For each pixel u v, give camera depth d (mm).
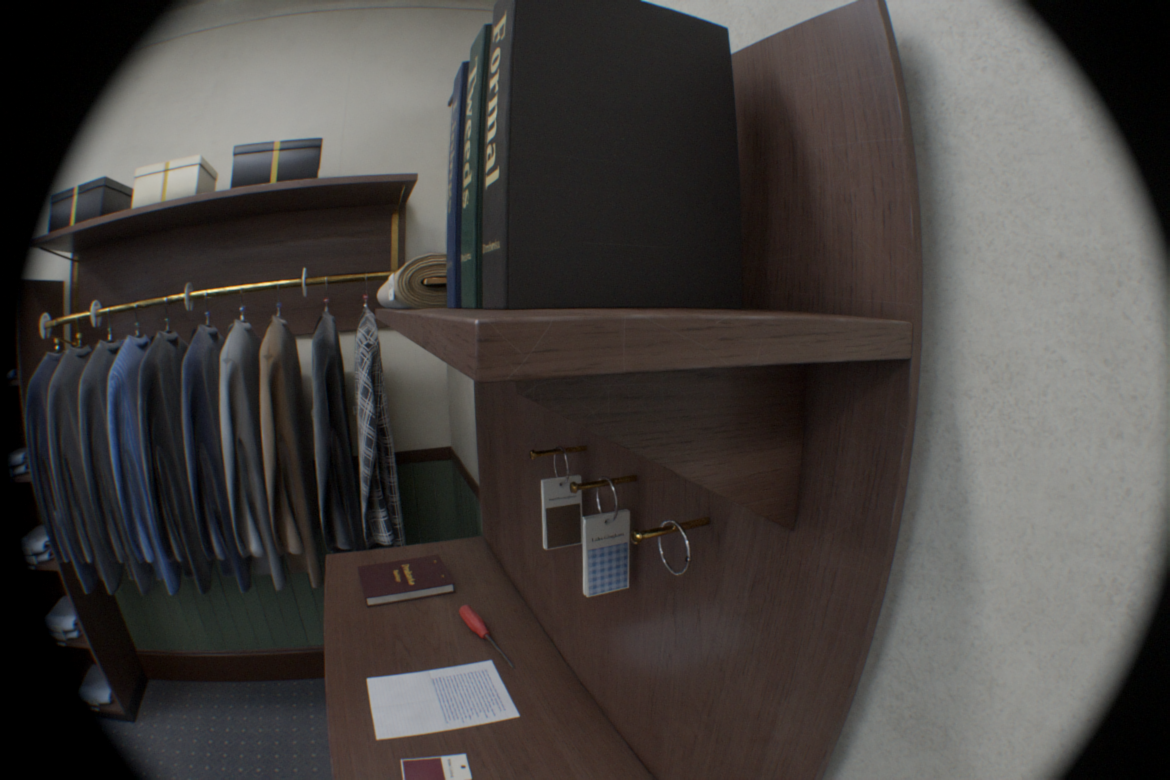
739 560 454
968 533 278
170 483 1176
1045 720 195
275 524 1310
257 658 1790
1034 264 218
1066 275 199
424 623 1021
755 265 404
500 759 662
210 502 1265
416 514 2028
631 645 666
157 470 1104
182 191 1156
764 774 416
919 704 300
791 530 389
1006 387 249
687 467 336
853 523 334
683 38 319
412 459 1982
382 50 1608
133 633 1502
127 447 1055
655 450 323
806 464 374
